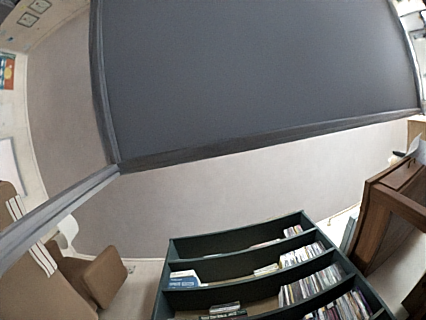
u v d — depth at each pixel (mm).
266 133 439
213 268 799
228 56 429
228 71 439
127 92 449
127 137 477
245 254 778
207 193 2369
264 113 463
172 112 463
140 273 965
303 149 2240
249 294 610
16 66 1548
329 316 290
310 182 2350
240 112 463
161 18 399
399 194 290
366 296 262
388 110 444
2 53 1048
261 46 420
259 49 422
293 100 453
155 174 2311
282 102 455
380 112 448
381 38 360
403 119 2065
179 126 471
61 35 1790
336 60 416
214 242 992
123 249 2624
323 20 382
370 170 2328
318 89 443
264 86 446
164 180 2329
